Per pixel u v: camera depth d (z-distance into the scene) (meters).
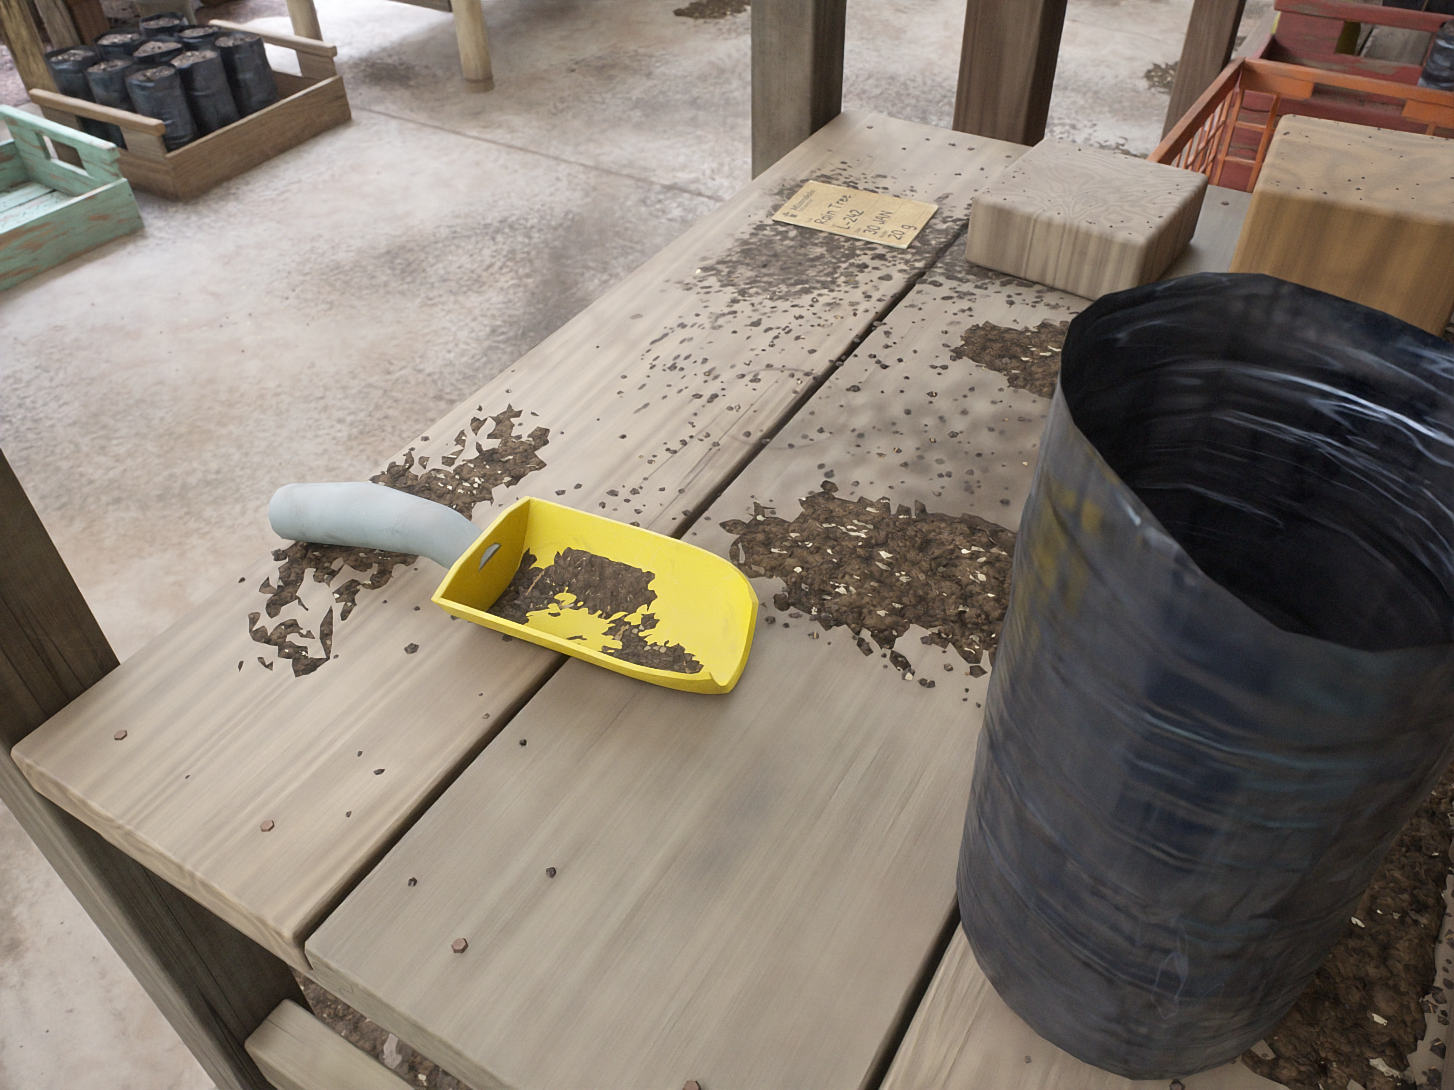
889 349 0.706
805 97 0.939
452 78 2.419
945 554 0.563
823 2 0.898
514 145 2.156
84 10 2.544
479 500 0.603
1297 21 1.725
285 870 0.440
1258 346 0.326
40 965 0.943
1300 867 0.284
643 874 0.436
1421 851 0.435
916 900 0.426
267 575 0.563
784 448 0.633
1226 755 0.260
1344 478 0.332
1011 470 0.615
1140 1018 0.343
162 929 0.608
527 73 2.433
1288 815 0.268
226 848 0.447
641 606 0.529
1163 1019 0.338
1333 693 0.237
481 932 0.420
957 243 0.803
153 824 0.456
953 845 0.444
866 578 0.552
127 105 1.983
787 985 0.403
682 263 0.790
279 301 1.739
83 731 0.492
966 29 0.994
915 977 0.405
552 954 0.413
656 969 0.408
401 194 2.008
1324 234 0.640
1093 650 0.275
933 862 0.438
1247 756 0.258
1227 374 0.336
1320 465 0.336
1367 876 0.307
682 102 2.300
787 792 0.463
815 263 0.787
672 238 1.870
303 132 2.174
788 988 0.402
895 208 0.841
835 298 0.750
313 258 1.839
